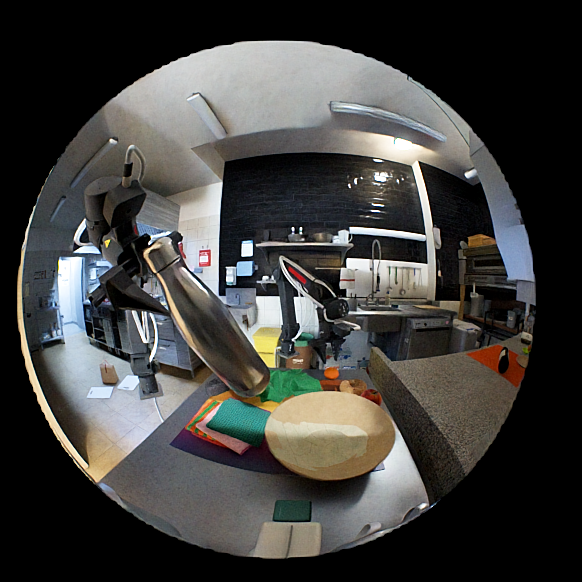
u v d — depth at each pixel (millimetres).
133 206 151
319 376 644
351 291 2317
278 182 2312
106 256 176
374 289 2263
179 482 185
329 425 361
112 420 972
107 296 157
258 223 2419
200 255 2524
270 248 2203
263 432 349
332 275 2341
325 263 2338
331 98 827
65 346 1991
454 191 1646
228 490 194
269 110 1049
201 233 2560
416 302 2163
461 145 626
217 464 255
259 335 2075
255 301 2519
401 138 1097
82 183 1165
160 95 546
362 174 2105
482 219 1553
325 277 2357
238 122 1191
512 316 750
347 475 177
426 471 162
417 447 241
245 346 237
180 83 496
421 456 210
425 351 1562
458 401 313
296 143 1983
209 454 277
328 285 655
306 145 2016
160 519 61
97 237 166
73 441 380
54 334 1797
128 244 174
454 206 1698
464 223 1692
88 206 126
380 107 770
